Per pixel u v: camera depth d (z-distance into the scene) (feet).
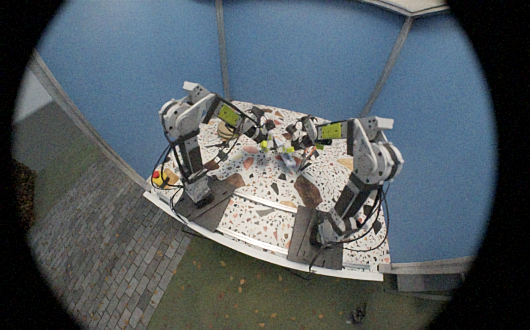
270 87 3.283
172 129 0.782
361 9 1.265
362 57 1.886
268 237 1.429
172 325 1.762
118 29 0.774
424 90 0.992
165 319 1.823
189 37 1.789
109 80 0.948
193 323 1.908
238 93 3.744
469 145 0.449
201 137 2.708
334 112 3.102
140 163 1.727
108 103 1.031
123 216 3.777
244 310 2.293
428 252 0.606
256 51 2.654
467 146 0.468
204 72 2.594
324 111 3.206
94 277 1.984
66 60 0.468
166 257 3.111
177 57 1.771
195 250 3.412
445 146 0.710
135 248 3.079
